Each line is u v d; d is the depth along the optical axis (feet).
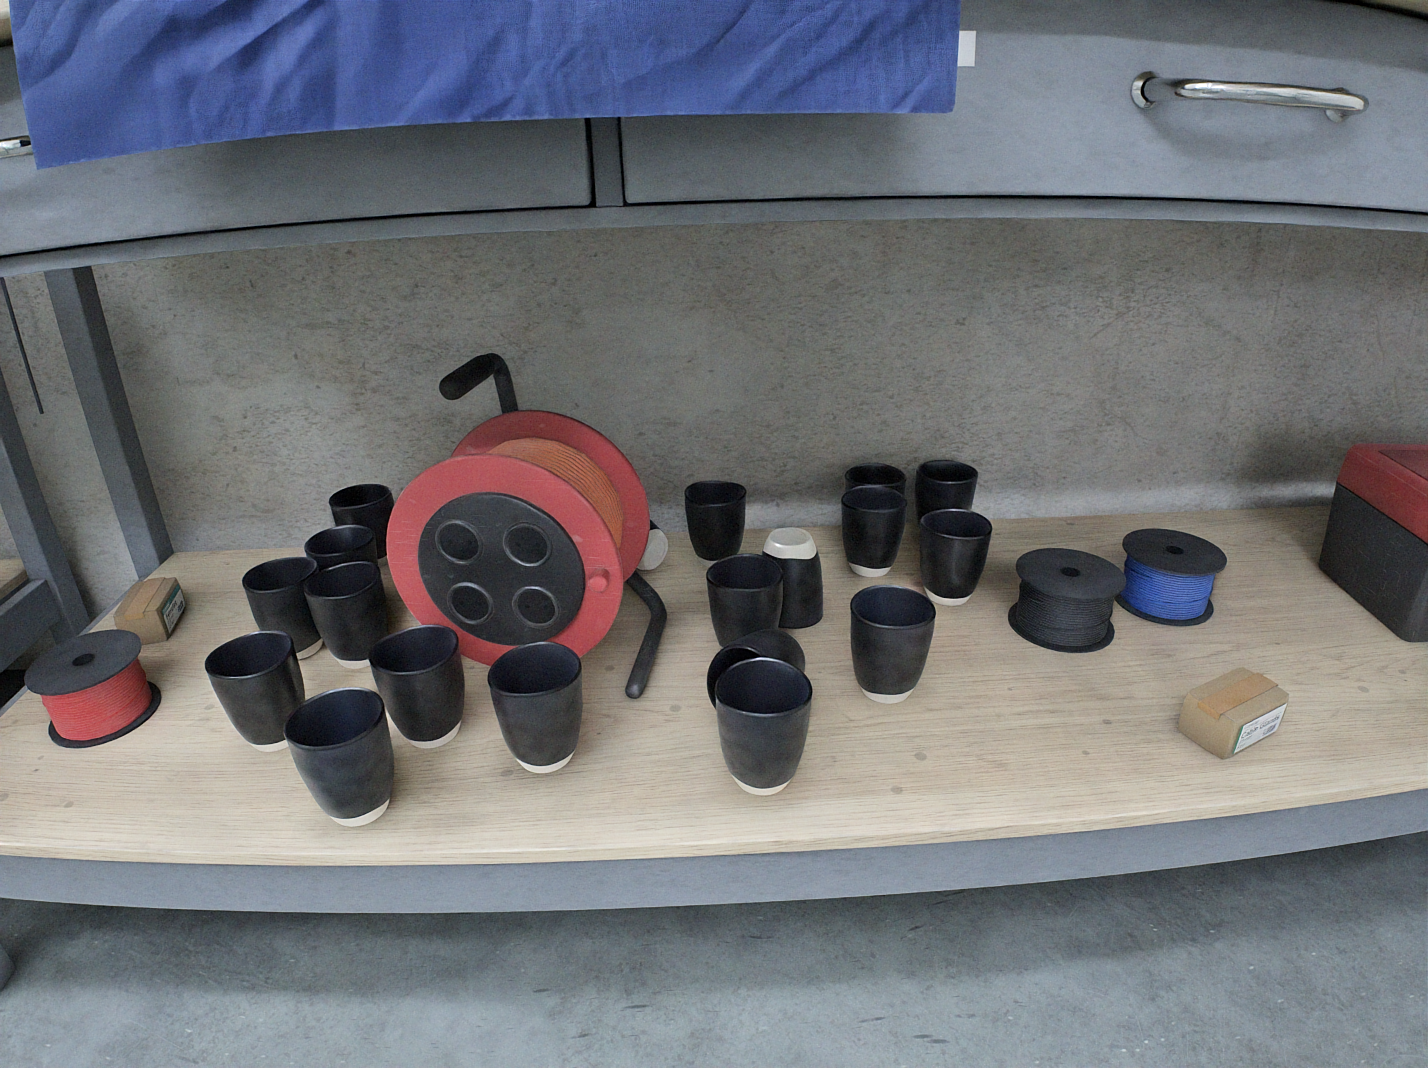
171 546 3.885
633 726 2.652
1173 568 3.012
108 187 1.430
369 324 3.642
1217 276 3.661
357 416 3.825
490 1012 2.585
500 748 2.572
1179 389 3.897
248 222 1.475
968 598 3.261
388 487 3.679
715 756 2.513
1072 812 2.247
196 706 2.784
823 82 1.222
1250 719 2.354
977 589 3.372
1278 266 3.643
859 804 2.314
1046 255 3.607
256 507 4.006
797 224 3.523
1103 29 1.378
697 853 2.220
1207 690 2.471
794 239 3.549
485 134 1.430
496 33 1.169
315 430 3.846
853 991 2.627
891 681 2.630
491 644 2.737
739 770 2.294
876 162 1.473
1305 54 1.391
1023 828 2.227
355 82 1.194
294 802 2.363
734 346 3.743
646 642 2.982
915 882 2.340
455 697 2.520
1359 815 2.329
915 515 4.146
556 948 2.811
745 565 3.006
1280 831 2.334
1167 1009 2.475
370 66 1.185
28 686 2.500
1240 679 2.510
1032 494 4.117
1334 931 2.660
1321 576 3.358
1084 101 1.432
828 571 3.547
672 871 2.284
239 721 2.457
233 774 2.470
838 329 3.726
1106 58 1.399
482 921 2.916
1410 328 3.782
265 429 3.834
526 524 2.474
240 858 2.192
